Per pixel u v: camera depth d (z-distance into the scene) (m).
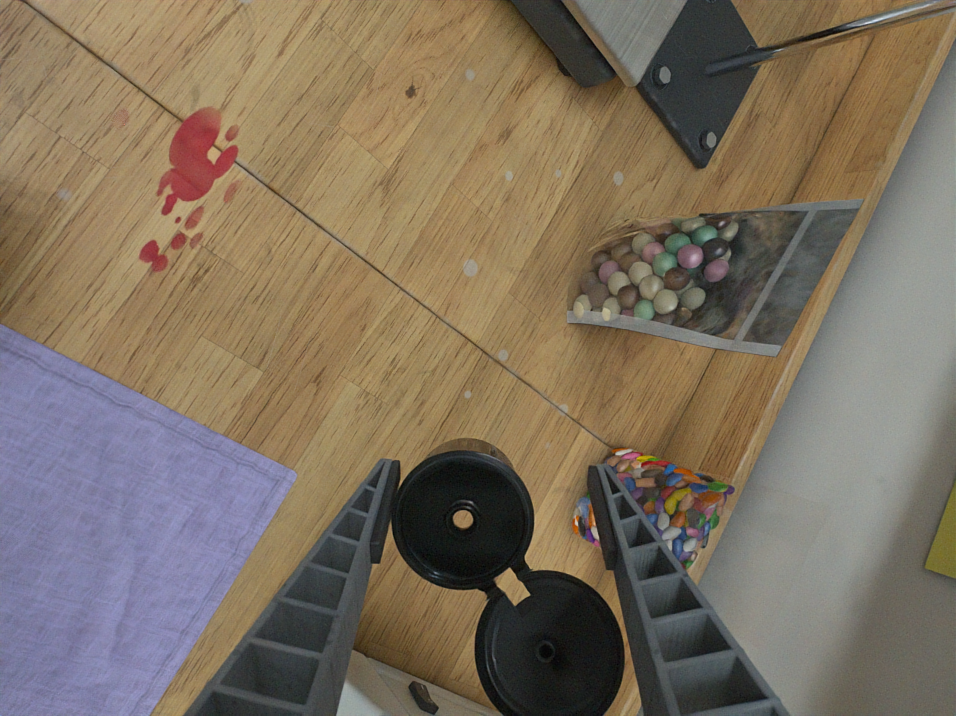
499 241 0.508
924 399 0.540
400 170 0.454
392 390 0.473
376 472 0.156
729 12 0.600
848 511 0.534
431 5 0.451
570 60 0.489
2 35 0.327
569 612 0.143
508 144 0.500
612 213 0.569
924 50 0.689
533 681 0.141
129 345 0.376
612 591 0.603
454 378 0.501
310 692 0.096
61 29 0.342
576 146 0.537
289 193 0.415
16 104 0.333
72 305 0.358
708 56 0.592
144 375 0.383
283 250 0.417
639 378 0.615
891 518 0.509
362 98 0.433
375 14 0.430
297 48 0.406
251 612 0.437
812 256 0.421
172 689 0.415
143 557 0.394
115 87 0.356
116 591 0.389
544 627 0.144
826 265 0.409
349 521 0.142
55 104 0.342
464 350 0.503
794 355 0.604
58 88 0.342
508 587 0.560
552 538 0.580
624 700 0.540
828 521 0.541
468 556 0.145
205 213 0.389
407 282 0.469
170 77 0.370
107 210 0.361
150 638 0.403
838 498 0.546
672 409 0.647
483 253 0.501
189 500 0.405
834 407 0.591
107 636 0.389
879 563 0.499
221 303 0.401
